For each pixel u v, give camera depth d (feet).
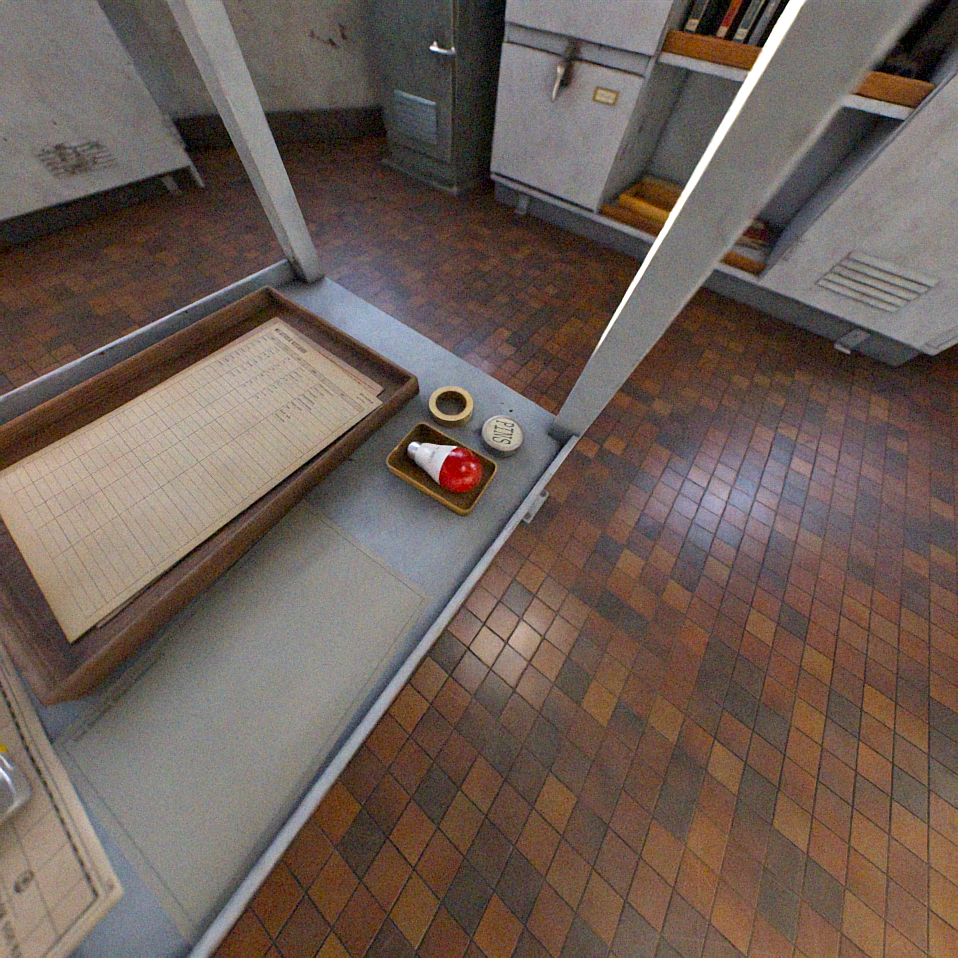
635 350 0.889
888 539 2.320
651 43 2.659
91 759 0.848
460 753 1.615
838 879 1.470
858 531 2.339
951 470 2.658
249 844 0.790
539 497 2.306
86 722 0.884
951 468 2.668
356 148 5.226
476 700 1.725
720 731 1.716
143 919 0.725
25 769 0.830
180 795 0.825
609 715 1.724
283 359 1.539
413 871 1.412
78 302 3.082
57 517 1.117
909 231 2.528
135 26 3.871
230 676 0.952
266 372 1.493
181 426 1.325
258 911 1.335
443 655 1.818
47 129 3.156
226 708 0.915
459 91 3.783
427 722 1.668
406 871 1.411
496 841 1.471
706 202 0.592
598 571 2.096
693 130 3.767
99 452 1.248
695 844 1.501
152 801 0.817
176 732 0.884
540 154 3.703
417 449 1.255
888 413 2.940
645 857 1.472
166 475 1.215
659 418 2.763
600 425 2.690
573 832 1.499
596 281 3.729
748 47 2.445
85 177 3.498
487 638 1.872
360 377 1.514
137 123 3.563
